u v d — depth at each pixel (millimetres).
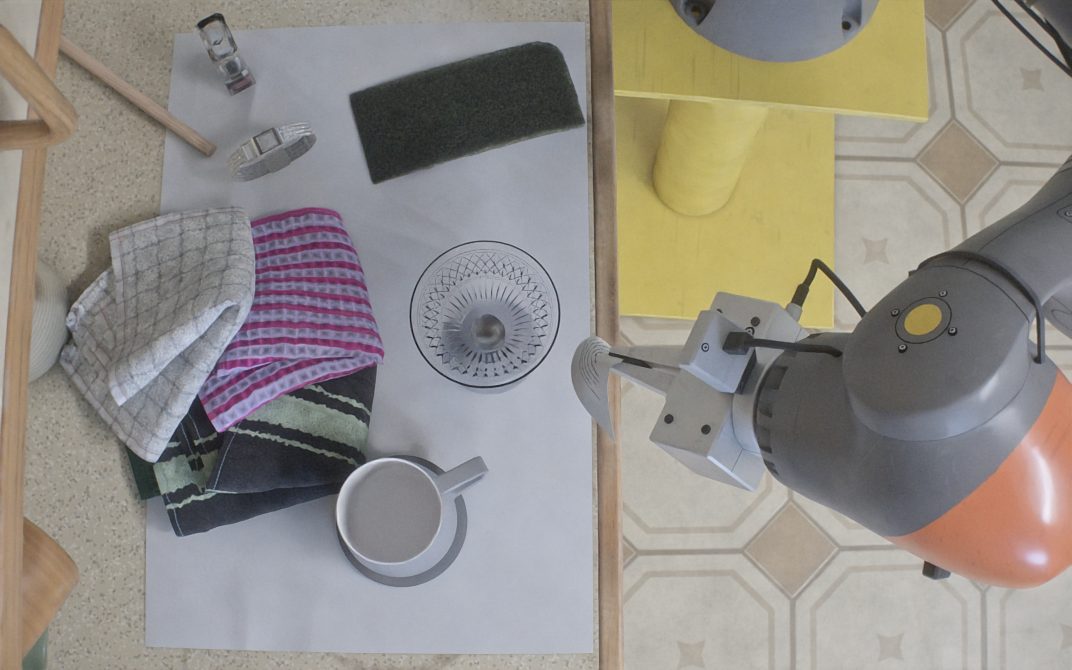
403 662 1072
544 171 1142
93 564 1085
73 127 533
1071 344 2044
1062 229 717
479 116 1140
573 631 1076
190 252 1089
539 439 1103
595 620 1078
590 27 1168
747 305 850
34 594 830
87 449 1102
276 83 1156
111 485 1097
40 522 1091
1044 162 2097
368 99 1147
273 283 1085
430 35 1164
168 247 1099
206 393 1050
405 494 1079
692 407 842
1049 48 2133
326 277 1098
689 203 2007
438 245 1131
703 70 1335
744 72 1335
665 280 2049
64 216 1137
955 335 674
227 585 1082
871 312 727
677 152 1848
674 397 855
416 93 1144
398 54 1161
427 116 1140
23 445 583
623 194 2072
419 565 1020
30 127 542
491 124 1138
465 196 1138
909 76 1336
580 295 1123
